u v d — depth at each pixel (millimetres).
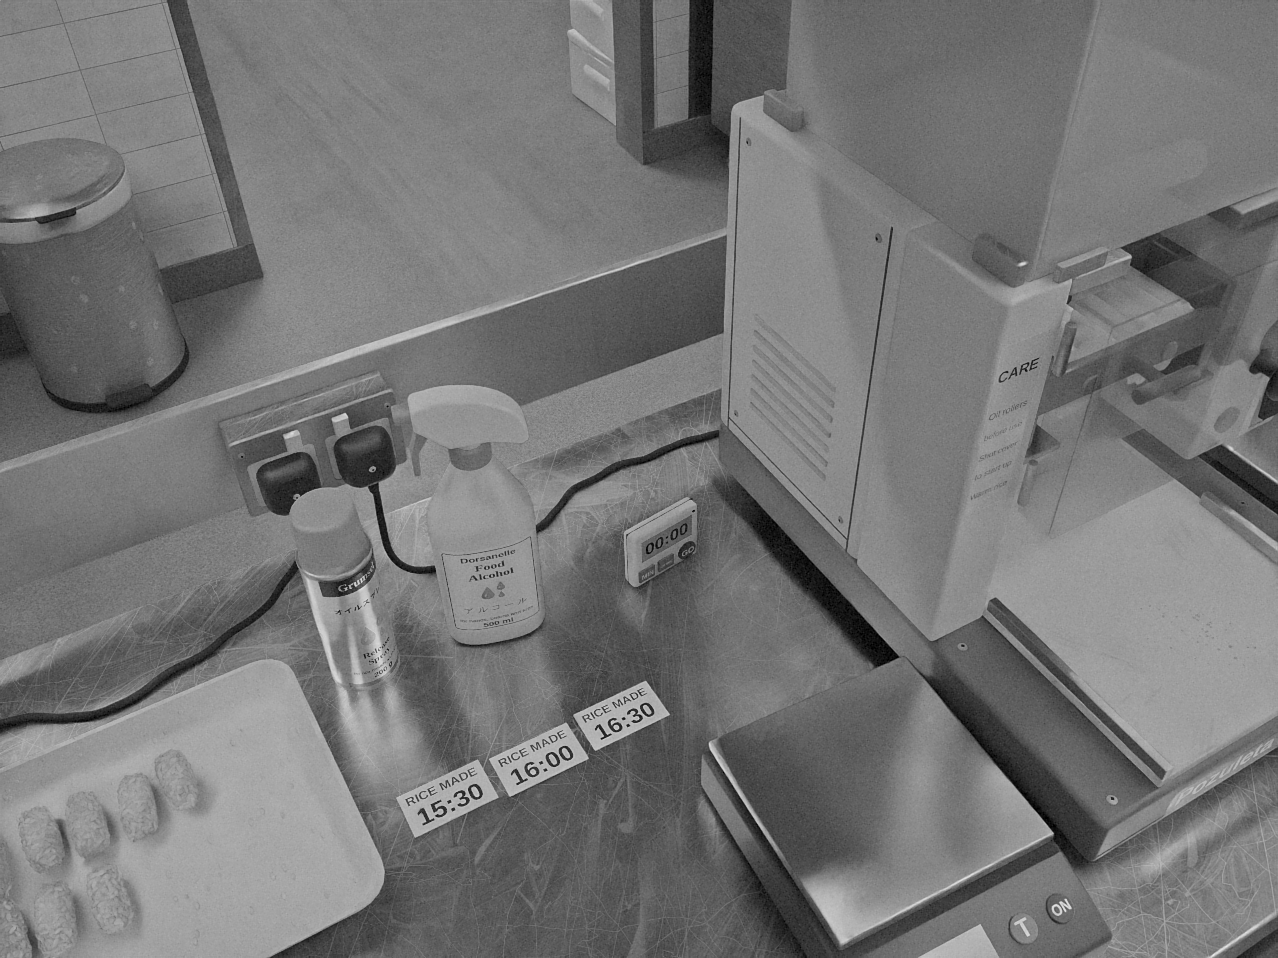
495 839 917
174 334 2691
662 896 880
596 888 886
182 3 2546
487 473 940
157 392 2675
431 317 2880
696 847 909
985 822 847
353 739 986
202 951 854
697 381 2682
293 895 884
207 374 2732
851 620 1069
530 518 980
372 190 3328
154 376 2654
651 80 3251
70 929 851
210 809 938
